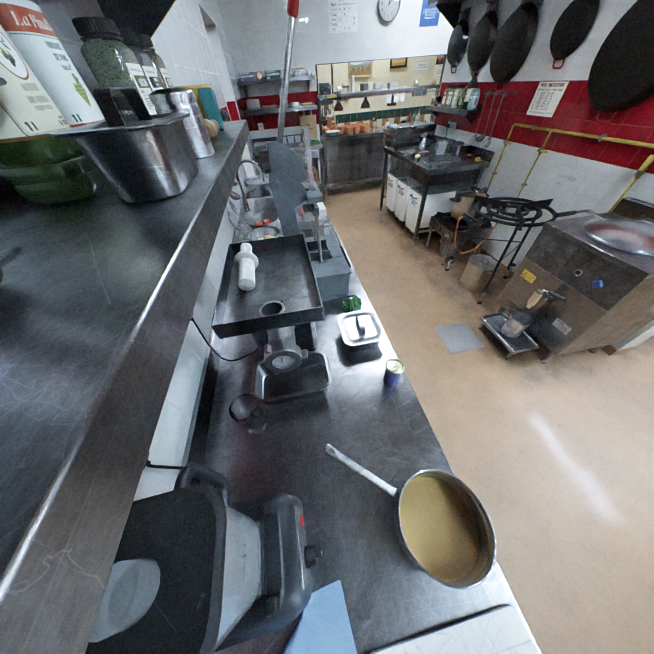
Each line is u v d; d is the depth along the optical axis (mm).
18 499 73
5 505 72
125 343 117
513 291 1852
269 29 3139
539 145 1984
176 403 617
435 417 1539
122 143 225
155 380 131
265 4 2990
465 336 1987
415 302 2318
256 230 1502
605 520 1149
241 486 612
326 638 437
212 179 320
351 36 3322
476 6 2308
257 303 624
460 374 1744
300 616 458
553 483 1262
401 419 706
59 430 88
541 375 1700
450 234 2469
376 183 4941
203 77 1525
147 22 636
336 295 1116
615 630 928
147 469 482
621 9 1410
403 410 725
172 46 1072
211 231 267
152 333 136
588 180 1708
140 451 112
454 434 1461
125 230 216
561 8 1680
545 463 1327
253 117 3736
